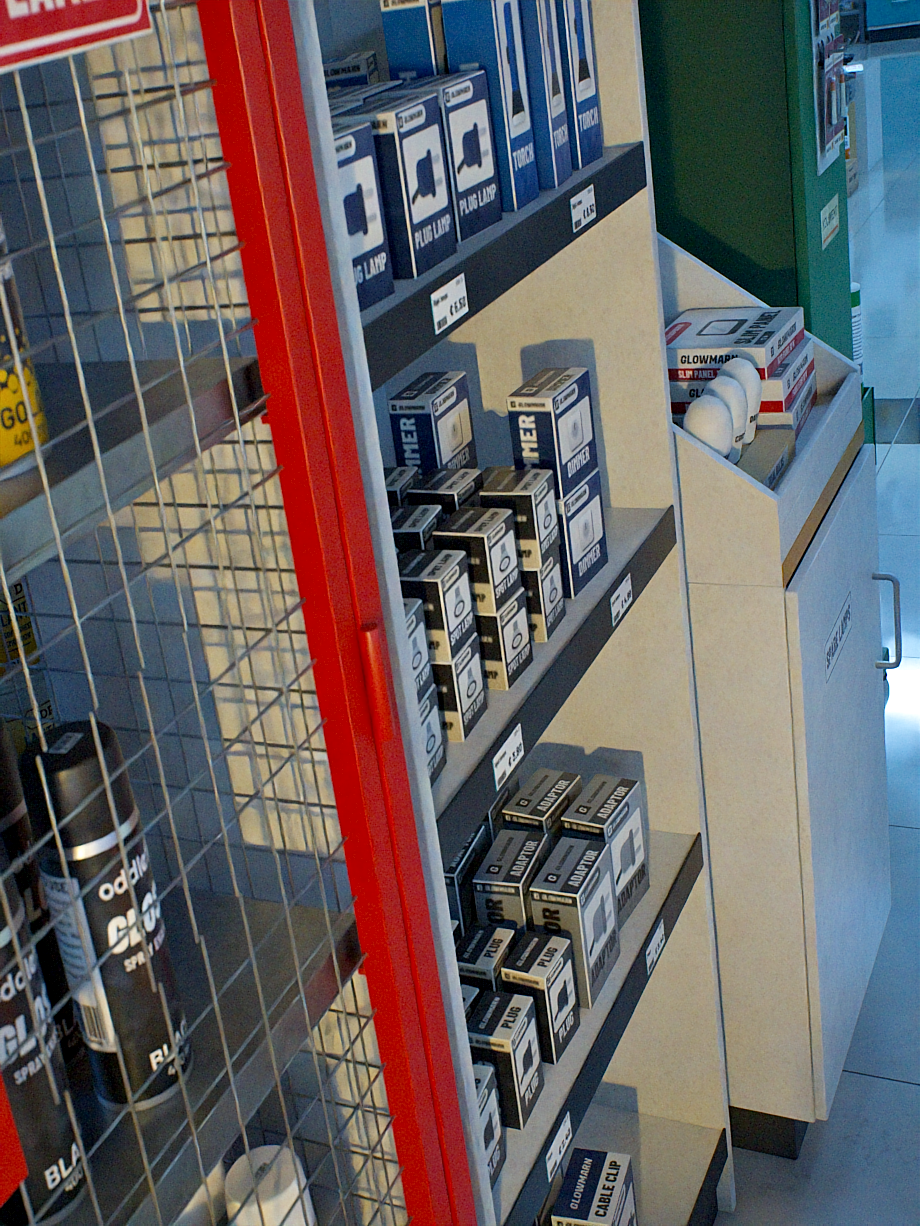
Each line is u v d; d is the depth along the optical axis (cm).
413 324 110.1
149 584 108.0
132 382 94.2
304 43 96.0
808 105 236.5
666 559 168.3
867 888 217.6
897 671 315.6
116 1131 92.8
